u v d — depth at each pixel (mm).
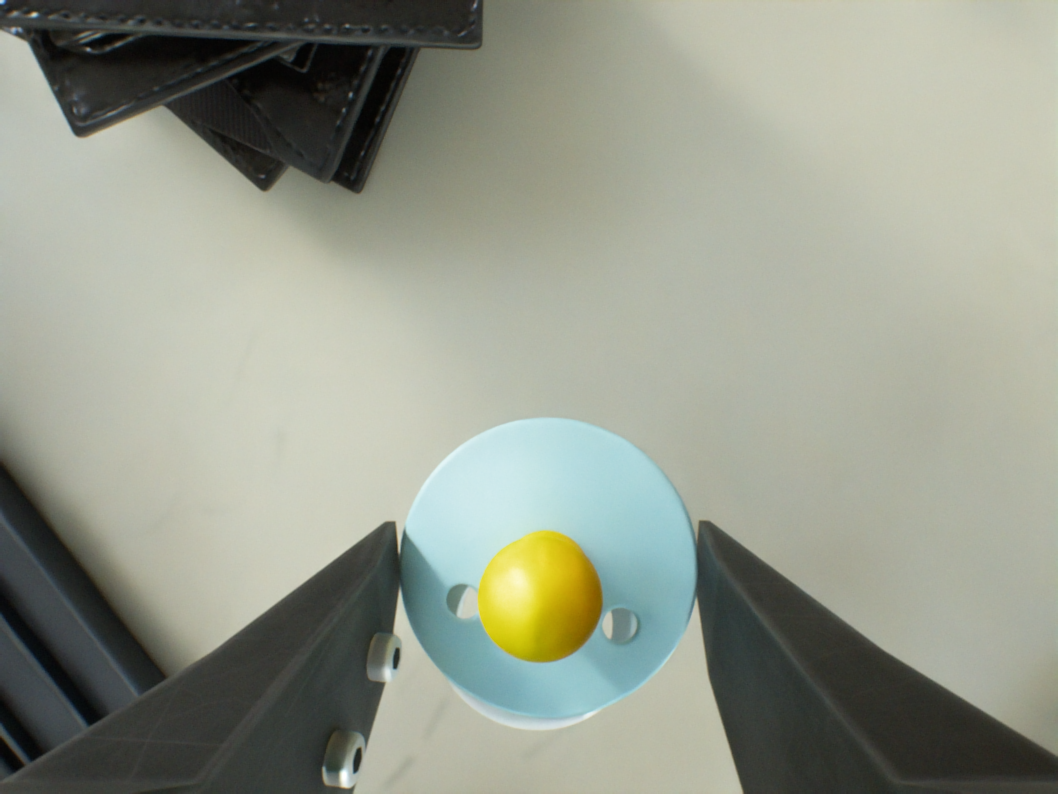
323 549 248
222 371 238
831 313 240
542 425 123
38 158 227
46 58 170
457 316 237
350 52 187
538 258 235
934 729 76
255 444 242
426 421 242
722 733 262
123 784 68
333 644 96
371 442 243
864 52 228
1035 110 232
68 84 171
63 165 227
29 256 231
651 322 239
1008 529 253
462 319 237
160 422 240
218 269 233
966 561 254
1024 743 74
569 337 239
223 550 247
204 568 248
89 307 234
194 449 241
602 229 234
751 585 103
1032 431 248
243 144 208
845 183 234
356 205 231
